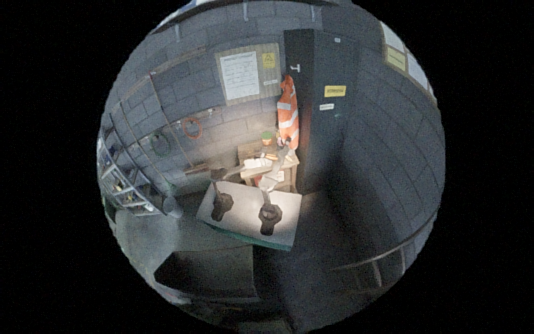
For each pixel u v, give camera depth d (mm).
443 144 201
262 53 1006
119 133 909
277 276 1238
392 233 725
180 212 1749
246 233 1118
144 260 1079
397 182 707
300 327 580
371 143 941
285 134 1274
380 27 289
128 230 1389
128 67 475
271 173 967
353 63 730
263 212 1159
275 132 1695
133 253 1050
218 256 1383
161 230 1580
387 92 617
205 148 1568
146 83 785
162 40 556
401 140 621
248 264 1326
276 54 1039
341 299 849
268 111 1478
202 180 1923
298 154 1537
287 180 1782
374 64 609
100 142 504
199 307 518
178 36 610
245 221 1193
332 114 1033
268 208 1083
